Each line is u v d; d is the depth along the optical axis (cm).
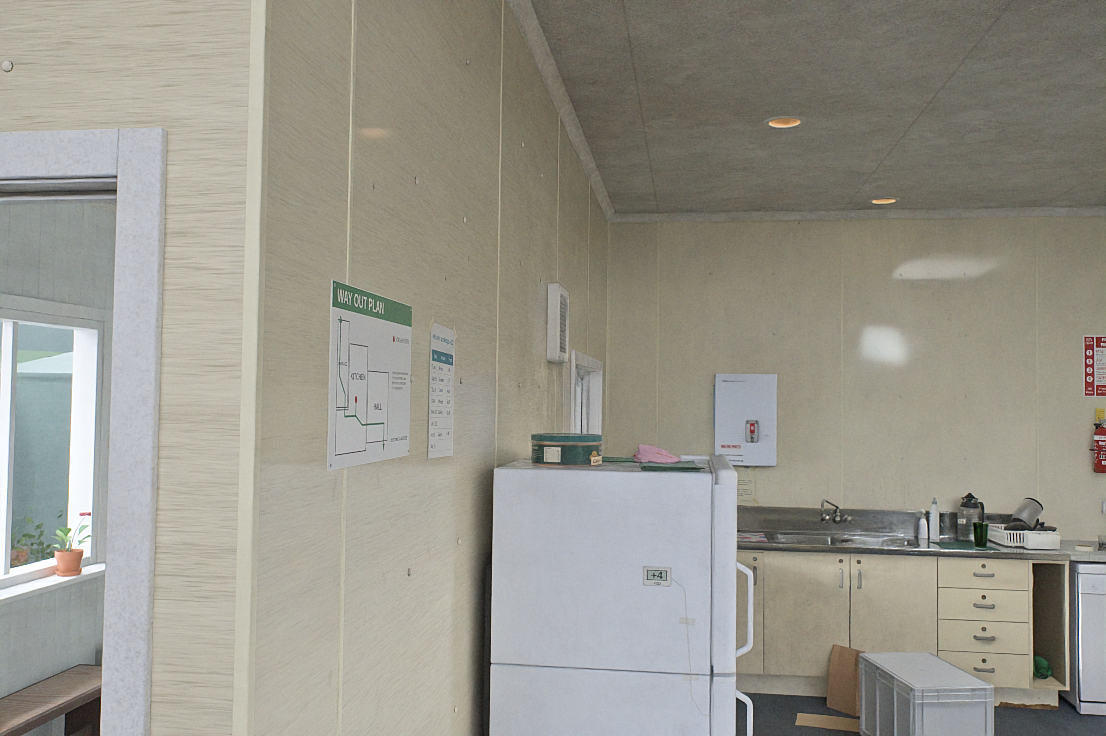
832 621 548.0
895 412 603.0
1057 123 414.4
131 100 124.8
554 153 383.1
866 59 340.1
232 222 122.1
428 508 202.0
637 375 627.1
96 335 460.7
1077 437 587.0
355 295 155.9
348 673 155.1
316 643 141.6
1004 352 595.1
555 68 351.6
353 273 156.0
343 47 150.7
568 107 397.3
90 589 457.4
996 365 595.5
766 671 552.1
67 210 438.3
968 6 293.5
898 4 292.8
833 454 607.3
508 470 243.4
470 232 238.3
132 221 122.4
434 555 207.1
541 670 240.1
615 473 239.4
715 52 335.2
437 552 209.5
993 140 442.4
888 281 606.8
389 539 175.9
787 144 454.1
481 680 255.2
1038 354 592.2
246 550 119.7
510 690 241.0
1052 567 550.1
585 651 238.7
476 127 244.0
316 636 141.6
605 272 616.9
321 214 142.3
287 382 130.7
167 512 121.8
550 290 367.2
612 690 237.4
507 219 286.4
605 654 238.0
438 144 207.6
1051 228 594.1
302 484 136.0
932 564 541.5
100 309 461.1
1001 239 598.0
